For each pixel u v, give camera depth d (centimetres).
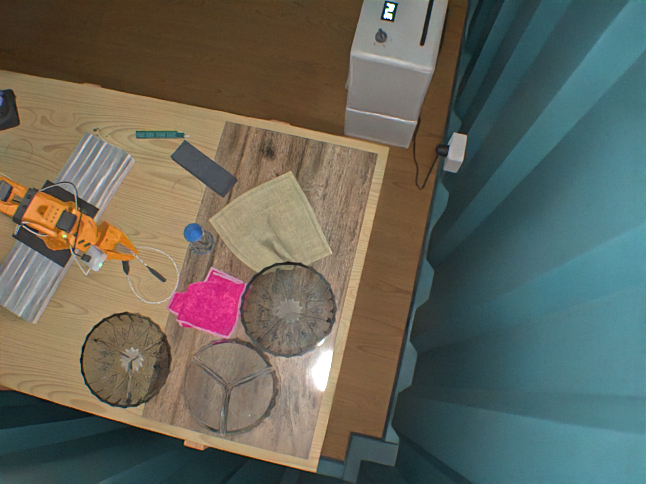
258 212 121.2
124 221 120.4
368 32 152.0
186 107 126.6
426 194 200.9
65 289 116.9
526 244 77.1
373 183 123.5
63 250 114.0
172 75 209.4
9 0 216.4
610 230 50.9
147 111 126.3
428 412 119.1
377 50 150.7
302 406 112.7
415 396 141.6
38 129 124.9
